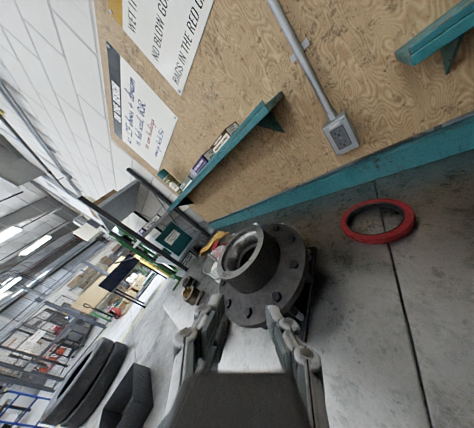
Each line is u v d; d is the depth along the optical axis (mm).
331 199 584
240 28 390
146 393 1643
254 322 323
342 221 451
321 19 327
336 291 355
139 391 1614
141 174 1310
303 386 68
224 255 482
